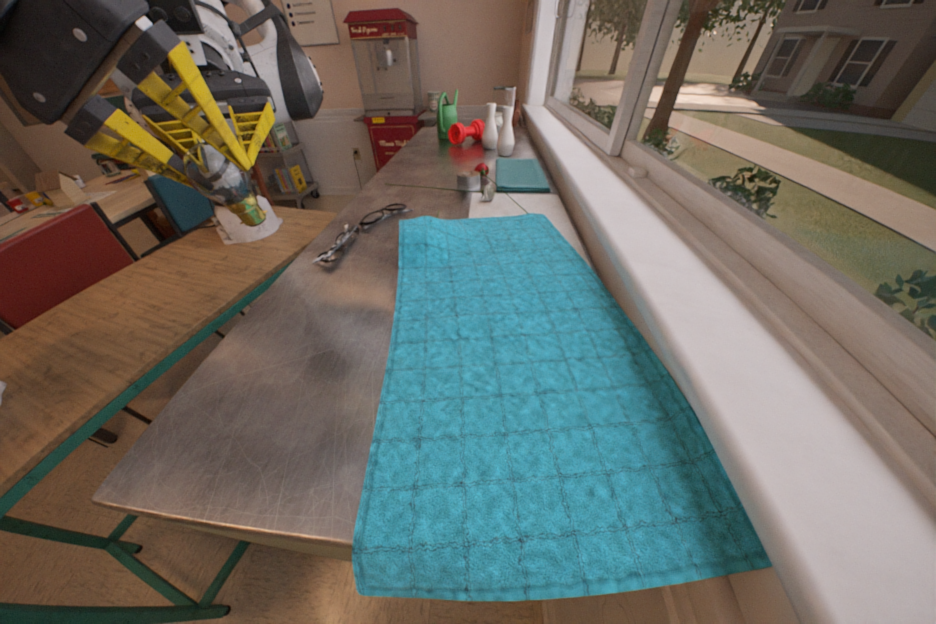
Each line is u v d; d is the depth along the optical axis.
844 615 0.134
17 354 0.495
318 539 0.218
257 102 0.265
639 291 0.345
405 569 0.208
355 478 0.251
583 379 0.319
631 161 0.683
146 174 1.276
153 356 0.491
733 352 0.268
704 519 0.219
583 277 0.458
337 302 0.429
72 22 0.119
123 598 0.759
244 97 0.263
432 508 0.230
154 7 0.200
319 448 0.270
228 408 0.301
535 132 1.257
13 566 0.785
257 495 0.240
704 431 0.250
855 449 0.197
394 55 1.995
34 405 0.414
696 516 0.221
